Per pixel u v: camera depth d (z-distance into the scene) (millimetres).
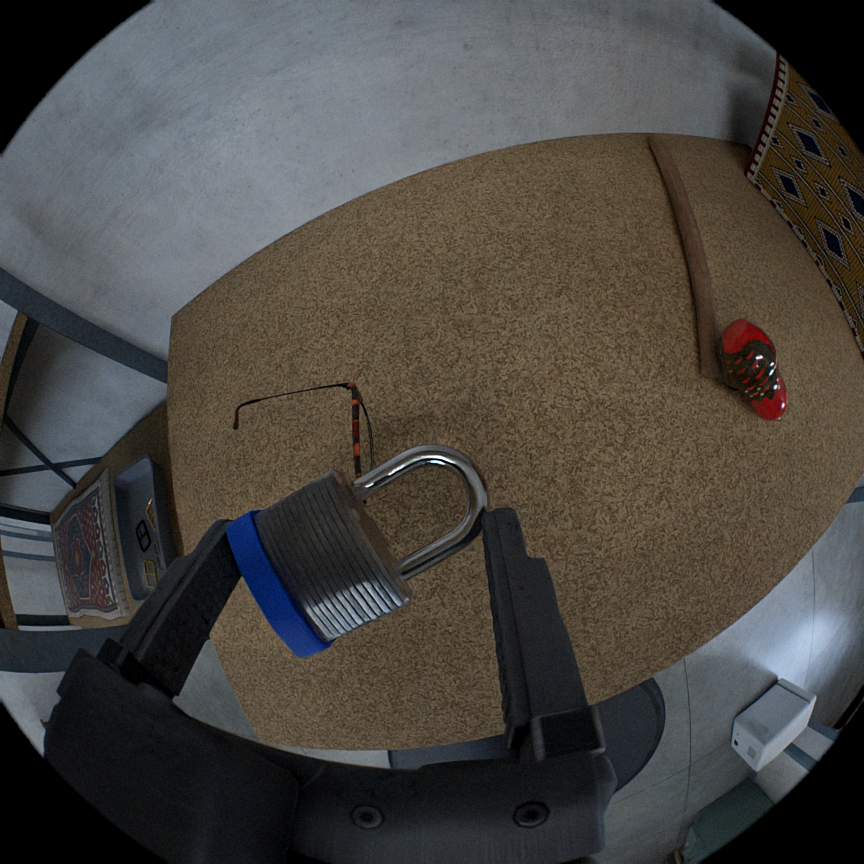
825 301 155
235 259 291
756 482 158
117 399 375
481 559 190
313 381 239
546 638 60
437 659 180
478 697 169
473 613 183
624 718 396
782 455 154
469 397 213
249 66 110
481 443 205
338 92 167
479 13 107
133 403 405
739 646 531
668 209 214
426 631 186
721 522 160
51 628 705
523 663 56
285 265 277
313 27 96
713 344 171
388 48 136
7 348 107
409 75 168
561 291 216
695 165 219
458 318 227
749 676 479
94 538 428
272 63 116
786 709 251
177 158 154
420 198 263
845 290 124
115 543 413
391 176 272
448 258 240
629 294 206
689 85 147
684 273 200
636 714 392
